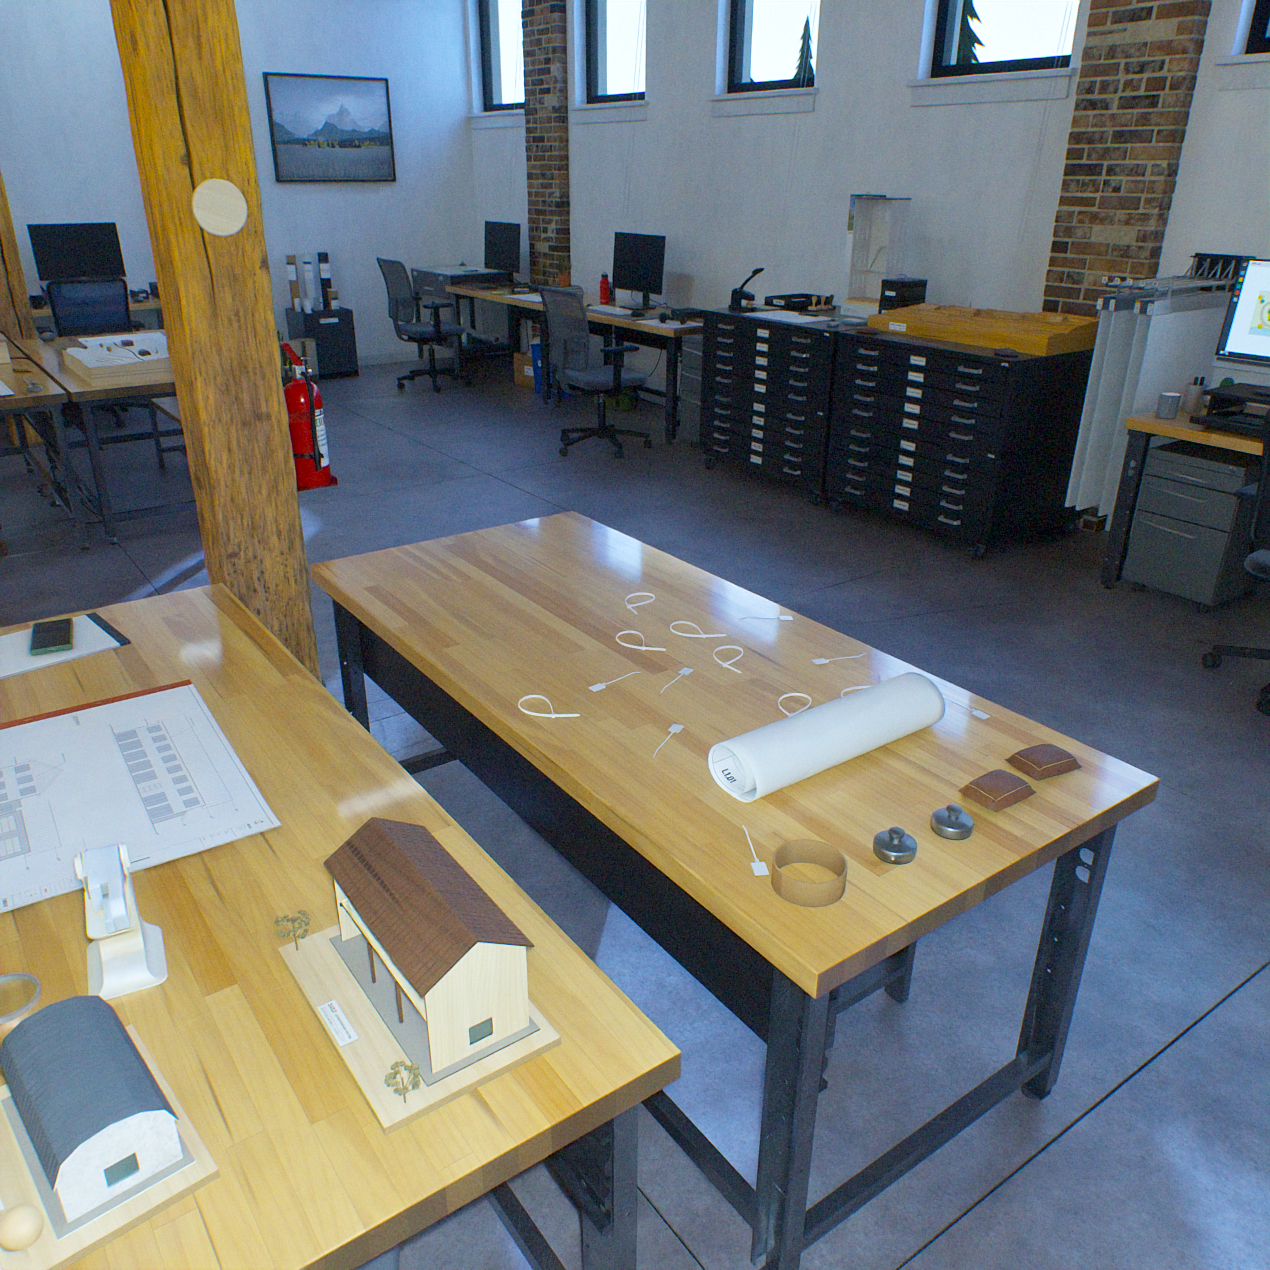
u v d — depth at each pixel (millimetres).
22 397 4607
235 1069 1186
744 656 2191
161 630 2303
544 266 8874
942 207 5696
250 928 1405
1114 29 4656
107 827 1613
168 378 5020
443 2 9000
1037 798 1701
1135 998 2331
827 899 1447
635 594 2501
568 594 2505
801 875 1514
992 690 3703
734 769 1761
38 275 7657
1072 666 3884
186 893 1472
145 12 2361
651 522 5439
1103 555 4999
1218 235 4595
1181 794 3092
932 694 1877
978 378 4641
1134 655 3974
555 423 7526
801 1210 1607
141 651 2203
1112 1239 1806
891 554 5002
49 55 7543
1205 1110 2054
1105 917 2583
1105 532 5315
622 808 1671
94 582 4630
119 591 4533
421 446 6895
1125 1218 1842
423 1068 1170
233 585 2931
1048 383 4667
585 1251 1424
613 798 1697
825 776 1761
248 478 2851
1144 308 4258
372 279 9450
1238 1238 1809
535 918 1426
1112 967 2421
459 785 3123
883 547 5094
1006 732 1900
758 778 1647
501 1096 1153
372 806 1673
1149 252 4756
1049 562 4908
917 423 4971
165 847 1562
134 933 1334
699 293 7491
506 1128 1114
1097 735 3412
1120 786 1735
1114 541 4516
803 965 1350
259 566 2954
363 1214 1022
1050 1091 2071
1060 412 4798
